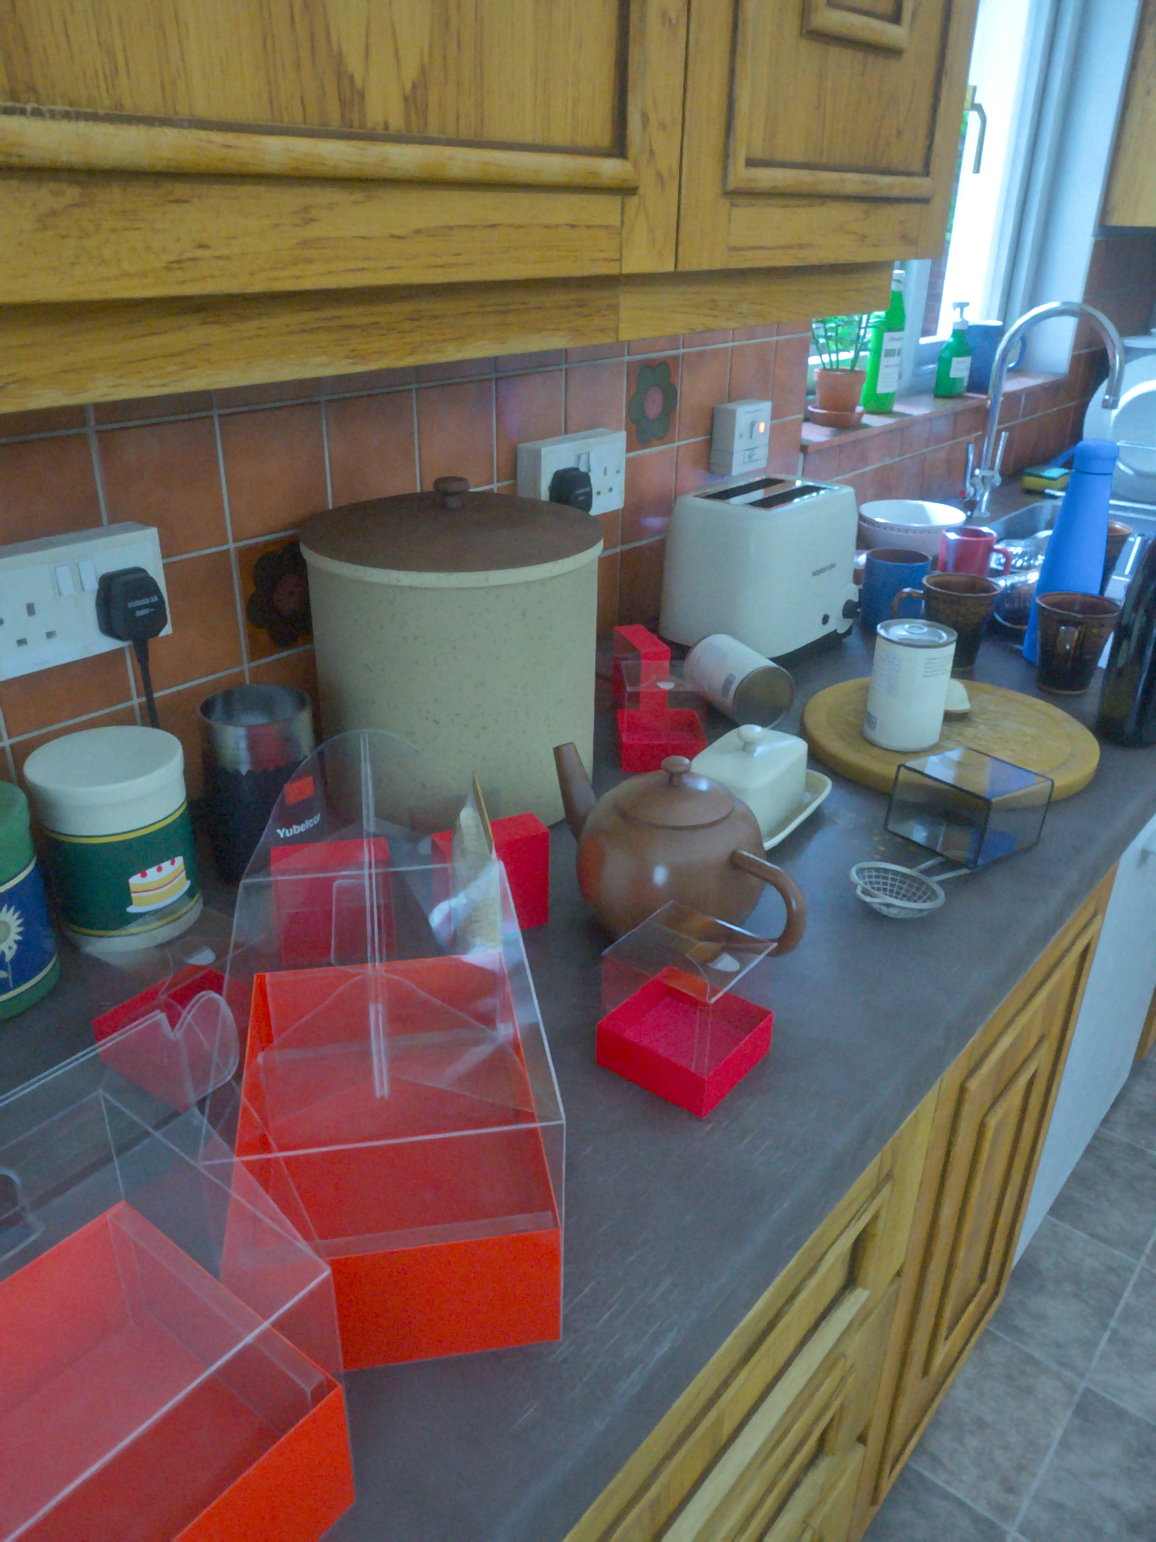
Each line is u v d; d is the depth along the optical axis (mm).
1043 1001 1113
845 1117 687
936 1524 1371
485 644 891
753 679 1162
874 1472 1163
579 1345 547
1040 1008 1112
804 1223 642
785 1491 932
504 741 934
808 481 1398
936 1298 1146
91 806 768
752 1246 603
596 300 822
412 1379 530
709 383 1465
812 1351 833
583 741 1005
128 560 881
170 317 581
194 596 977
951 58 994
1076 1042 1412
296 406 999
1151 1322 1626
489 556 873
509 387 1191
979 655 1409
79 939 822
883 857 965
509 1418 513
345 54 558
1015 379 2378
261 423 976
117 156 482
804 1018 771
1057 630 1259
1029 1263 1714
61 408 843
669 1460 655
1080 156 2331
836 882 928
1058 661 1238
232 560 997
